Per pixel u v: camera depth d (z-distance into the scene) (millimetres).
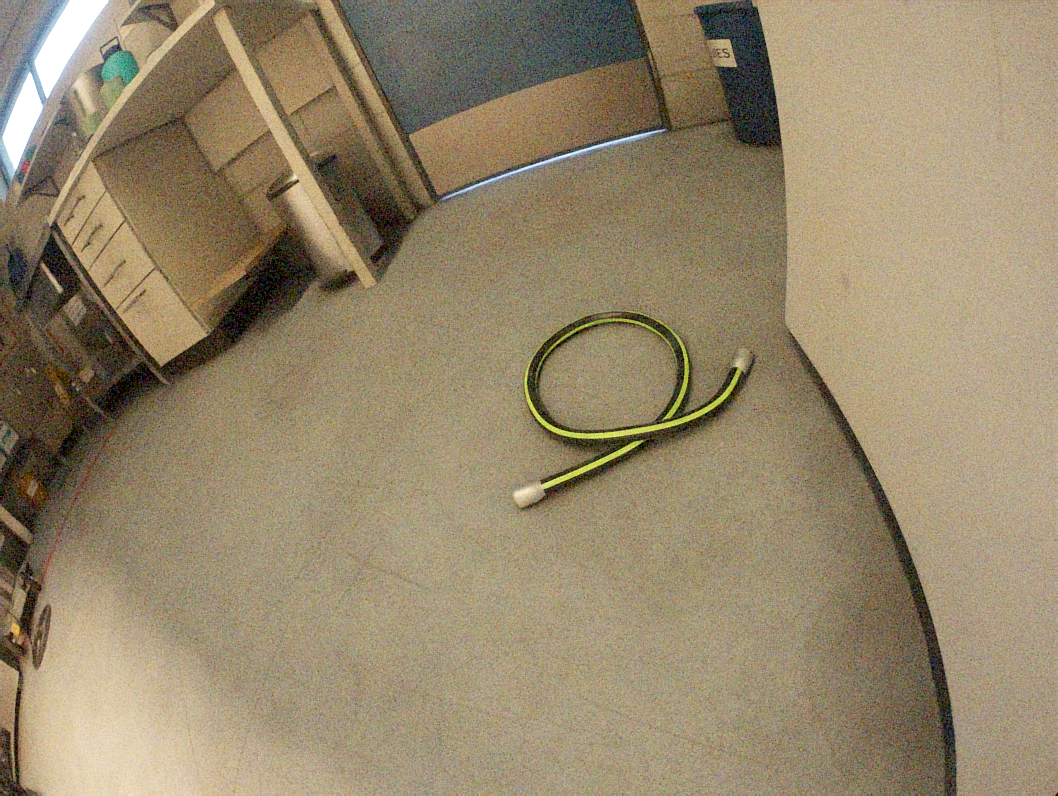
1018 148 58
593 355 568
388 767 263
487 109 1197
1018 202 72
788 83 226
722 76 861
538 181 1212
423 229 1258
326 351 890
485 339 687
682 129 1209
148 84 583
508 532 422
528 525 420
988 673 83
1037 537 75
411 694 319
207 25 536
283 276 1579
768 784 168
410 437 582
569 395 532
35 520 1368
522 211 1058
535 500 426
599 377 535
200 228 1146
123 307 1039
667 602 315
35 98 698
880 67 124
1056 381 69
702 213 746
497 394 581
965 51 59
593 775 225
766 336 477
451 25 989
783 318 486
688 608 304
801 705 204
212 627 436
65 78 685
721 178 839
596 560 367
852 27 125
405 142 1267
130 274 954
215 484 691
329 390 761
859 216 214
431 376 668
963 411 146
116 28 655
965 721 84
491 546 417
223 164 1192
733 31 706
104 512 854
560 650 316
